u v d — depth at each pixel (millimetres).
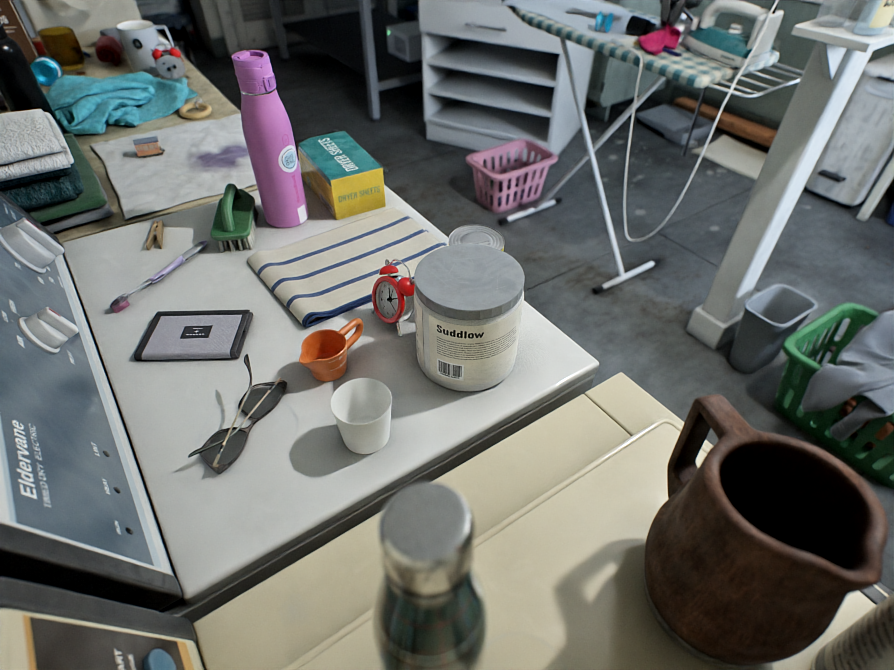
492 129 3121
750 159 3159
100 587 448
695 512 401
